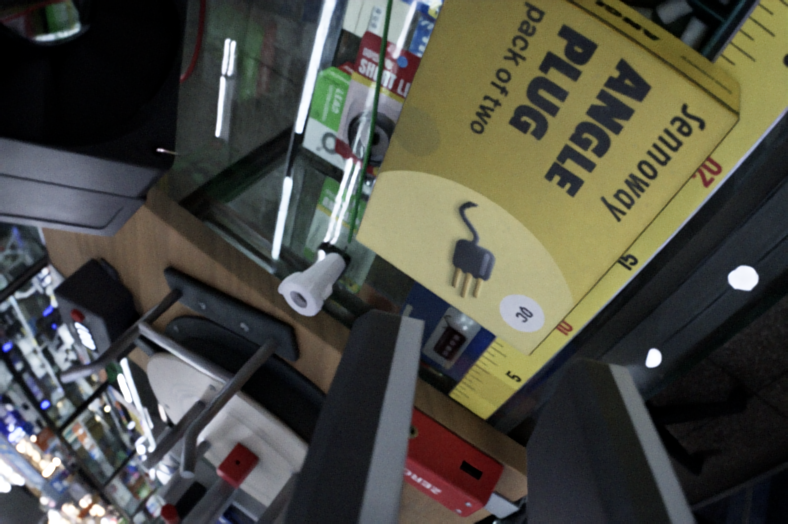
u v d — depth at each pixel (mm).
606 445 58
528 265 186
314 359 325
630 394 68
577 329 238
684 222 182
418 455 287
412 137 174
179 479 417
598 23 125
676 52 134
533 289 191
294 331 315
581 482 58
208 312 342
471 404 311
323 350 313
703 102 125
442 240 197
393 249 212
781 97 140
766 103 143
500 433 313
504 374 280
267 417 330
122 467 3677
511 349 266
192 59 237
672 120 132
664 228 188
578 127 146
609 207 157
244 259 319
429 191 186
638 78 129
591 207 160
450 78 155
